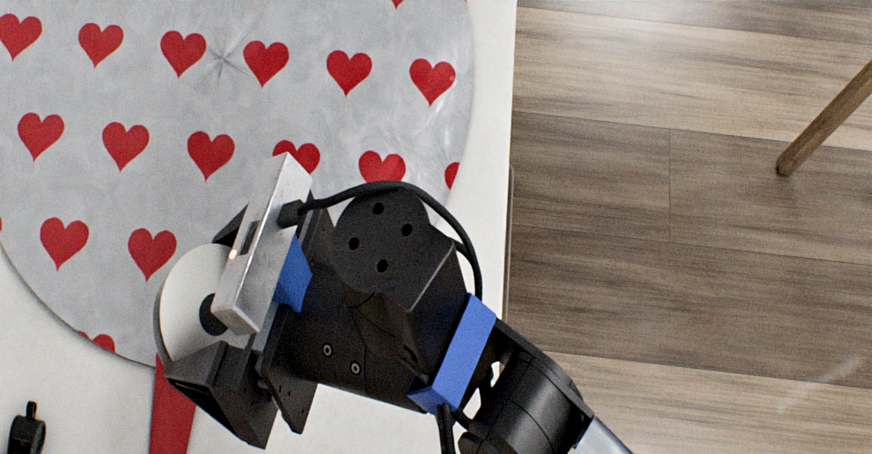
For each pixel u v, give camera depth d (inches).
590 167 82.55
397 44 40.22
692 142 83.34
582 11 86.88
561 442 26.95
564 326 78.52
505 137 39.39
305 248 29.66
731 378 77.48
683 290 79.53
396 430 35.93
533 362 27.18
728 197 81.93
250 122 39.10
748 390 77.22
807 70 85.48
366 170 38.65
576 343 78.13
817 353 78.16
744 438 76.12
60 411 35.96
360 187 26.64
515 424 26.59
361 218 26.55
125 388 36.24
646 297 79.31
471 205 38.52
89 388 36.22
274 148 38.80
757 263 80.28
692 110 84.22
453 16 40.66
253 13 40.58
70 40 40.11
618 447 26.51
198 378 29.20
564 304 79.05
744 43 86.17
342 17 40.58
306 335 29.12
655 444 75.89
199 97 39.39
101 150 38.73
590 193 81.87
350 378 28.98
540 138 83.26
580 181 82.17
